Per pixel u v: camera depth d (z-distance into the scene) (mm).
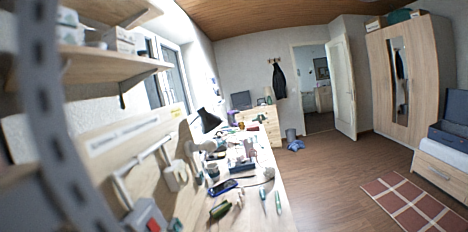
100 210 90
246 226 520
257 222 530
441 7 813
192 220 551
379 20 1754
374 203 1173
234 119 2025
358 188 1472
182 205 518
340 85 2795
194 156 740
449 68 937
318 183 1809
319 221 1250
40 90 56
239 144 1402
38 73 53
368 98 2577
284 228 473
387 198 1138
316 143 2937
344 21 2267
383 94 2184
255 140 1416
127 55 351
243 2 1667
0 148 99
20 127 156
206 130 759
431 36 917
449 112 943
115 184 256
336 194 1520
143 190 351
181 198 526
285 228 472
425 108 1300
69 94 324
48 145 60
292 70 3144
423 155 1073
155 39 1319
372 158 1895
